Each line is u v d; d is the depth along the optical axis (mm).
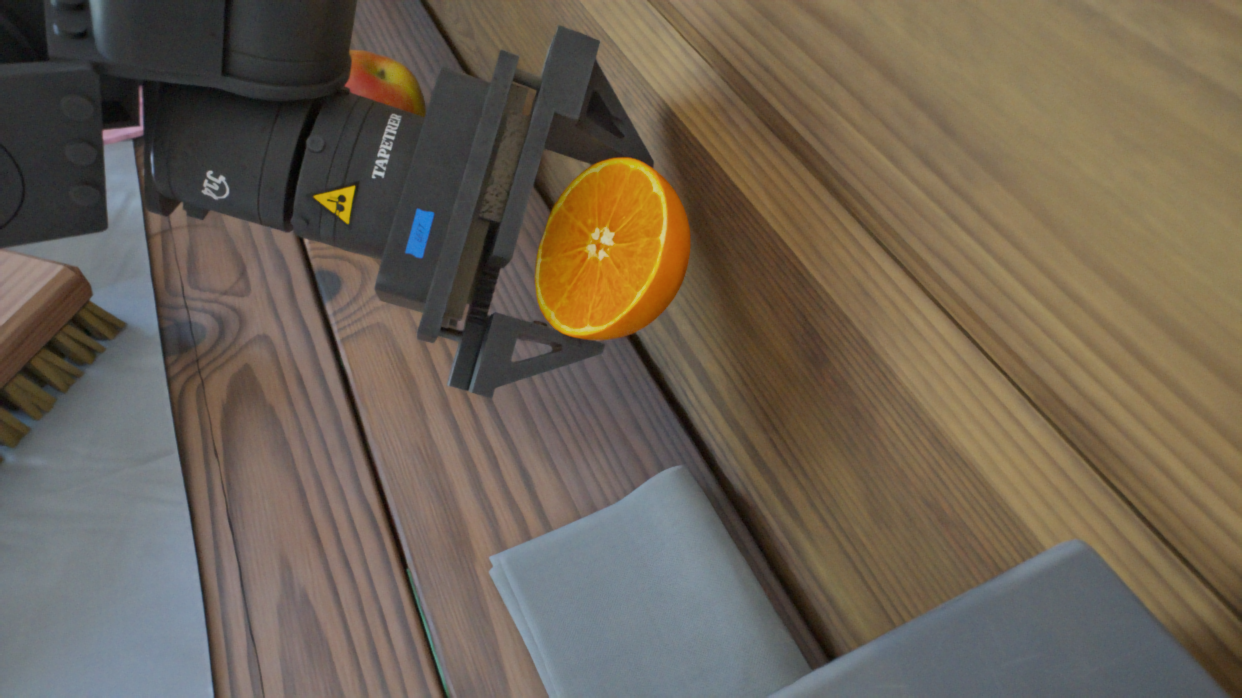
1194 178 141
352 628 334
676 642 328
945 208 199
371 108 281
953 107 186
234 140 262
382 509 371
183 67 234
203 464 381
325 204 273
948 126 190
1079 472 197
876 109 211
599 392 418
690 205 335
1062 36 156
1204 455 156
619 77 361
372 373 419
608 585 343
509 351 300
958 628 147
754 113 284
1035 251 178
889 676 141
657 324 415
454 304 279
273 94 249
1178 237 147
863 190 226
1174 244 148
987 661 143
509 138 280
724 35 268
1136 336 161
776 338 302
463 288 280
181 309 443
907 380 236
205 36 230
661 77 327
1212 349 148
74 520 357
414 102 506
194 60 234
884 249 242
